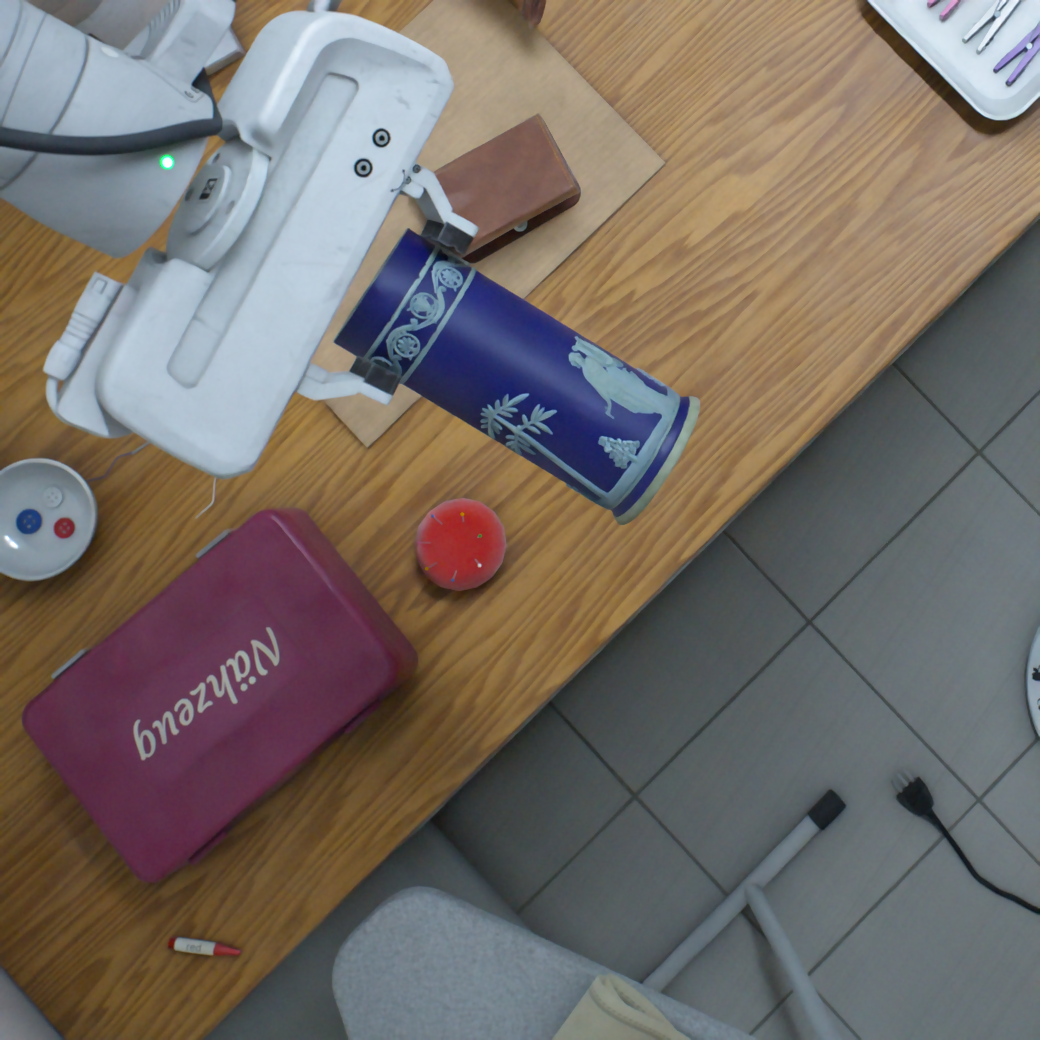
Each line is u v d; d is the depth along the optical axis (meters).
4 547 1.166
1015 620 2.057
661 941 2.008
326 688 1.107
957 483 2.078
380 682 1.108
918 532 2.071
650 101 1.221
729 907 1.989
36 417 1.192
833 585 2.062
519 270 1.201
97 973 1.143
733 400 1.194
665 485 1.186
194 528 1.182
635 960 2.005
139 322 0.653
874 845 2.023
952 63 1.221
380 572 1.178
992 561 2.066
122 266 1.206
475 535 1.146
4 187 0.619
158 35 0.679
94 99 0.616
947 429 2.087
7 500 1.172
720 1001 2.000
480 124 1.215
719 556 2.067
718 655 2.052
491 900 1.982
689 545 1.180
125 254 0.648
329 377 0.724
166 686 1.107
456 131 1.214
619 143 1.213
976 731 2.040
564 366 0.757
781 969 2.005
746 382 1.195
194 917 1.148
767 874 1.994
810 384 1.195
